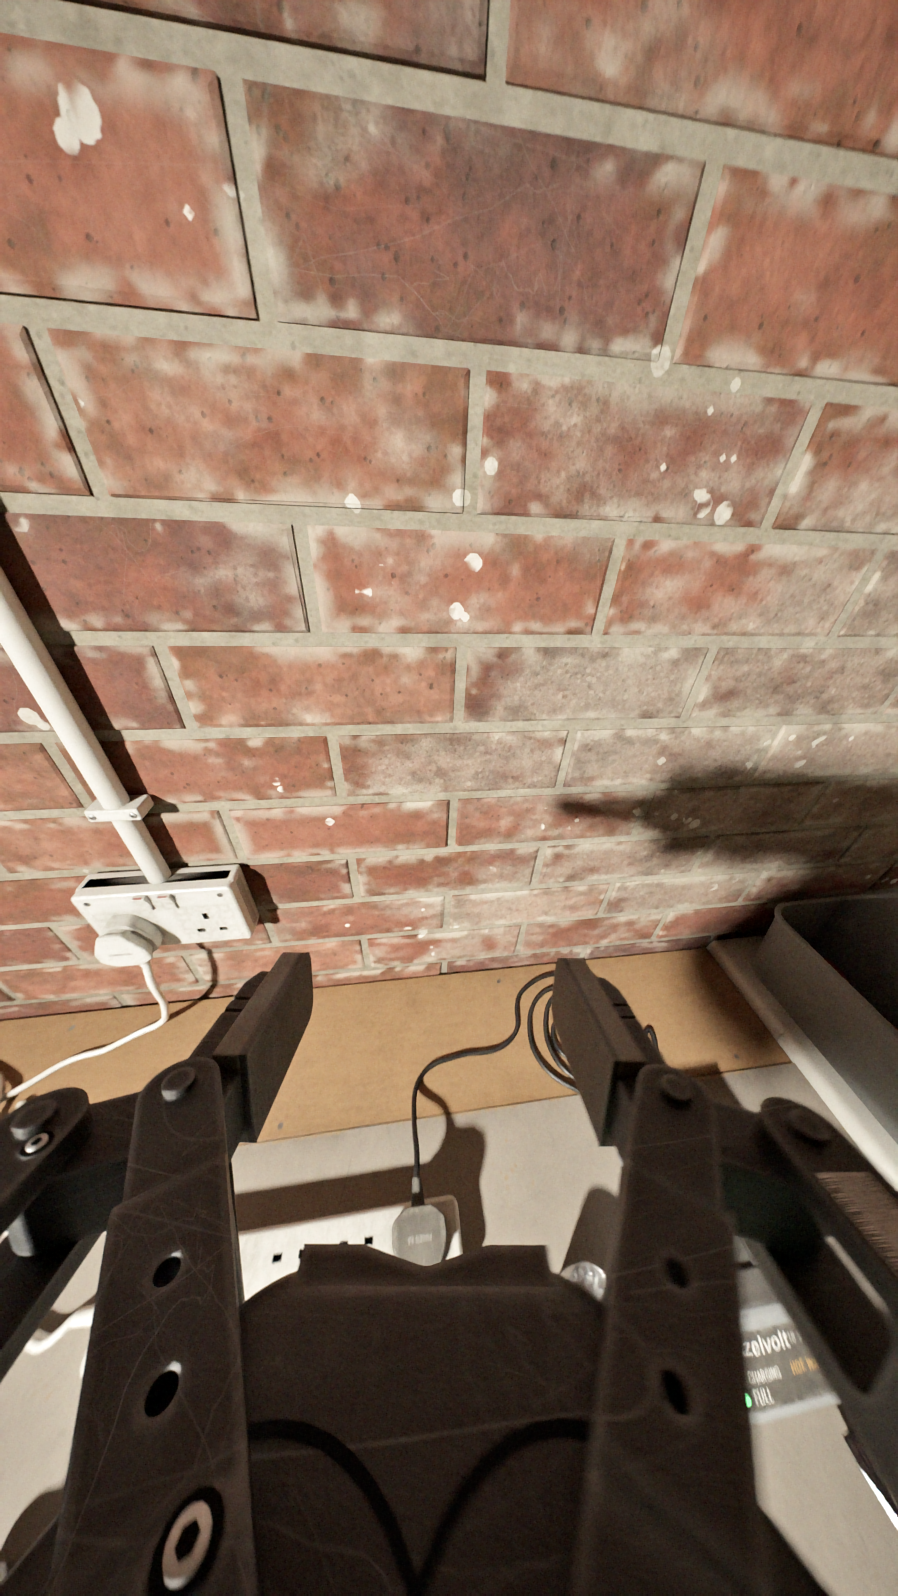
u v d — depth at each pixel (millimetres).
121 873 392
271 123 168
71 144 164
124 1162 61
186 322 198
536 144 179
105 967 485
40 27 151
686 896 556
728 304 217
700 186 193
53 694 271
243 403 215
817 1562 260
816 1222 60
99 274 184
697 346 225
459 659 317
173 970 506
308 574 269
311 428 224
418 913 502
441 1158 419
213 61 159
